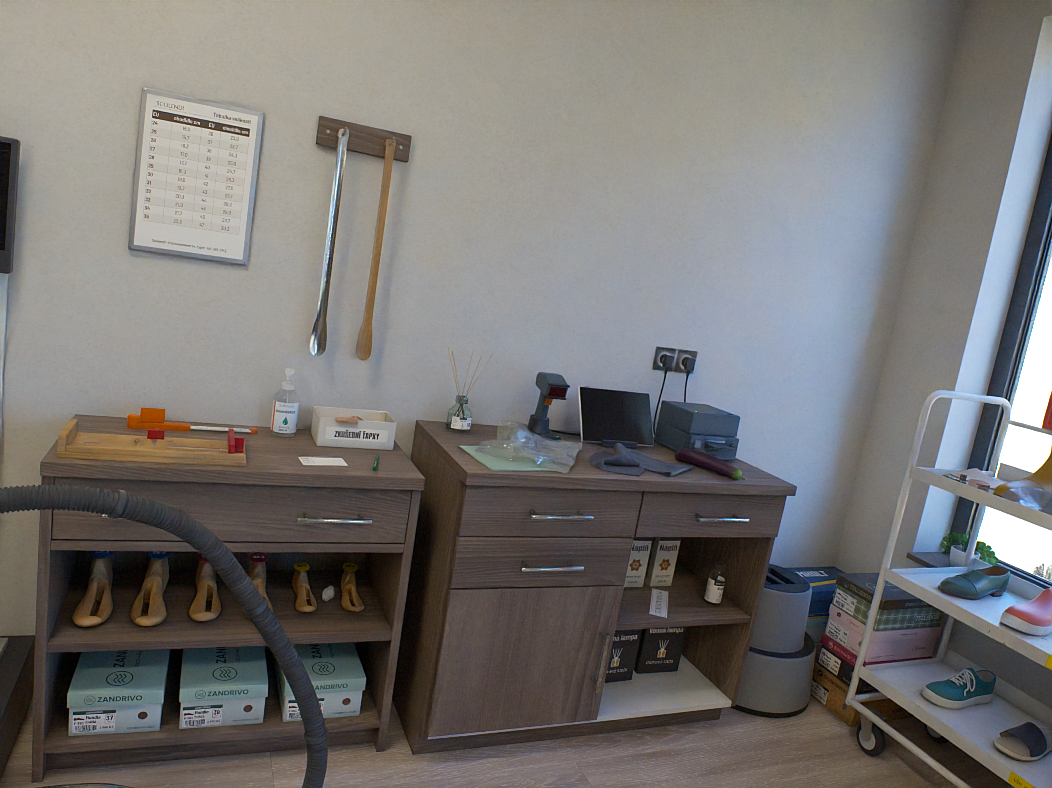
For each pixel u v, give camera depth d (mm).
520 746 2017
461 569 1768
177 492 1577
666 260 2345
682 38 2204
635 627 2036
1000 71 2443
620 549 1931
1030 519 1816
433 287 2081
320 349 1948
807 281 2576
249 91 1802
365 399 2076
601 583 1932
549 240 2182
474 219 2084
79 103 1673
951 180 2589
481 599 1806
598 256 2253
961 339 2507
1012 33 2411
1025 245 2493
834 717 2417
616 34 2124
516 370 2231
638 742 2120
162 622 1704
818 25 2374
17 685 1683
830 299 2632
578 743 2071
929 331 2625
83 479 1501
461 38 1965
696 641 2418
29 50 1615
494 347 2189
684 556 2518
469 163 2045
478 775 1872
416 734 1899
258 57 1793
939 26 2563
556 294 2227
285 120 1847
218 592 1889
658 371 2422
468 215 2075
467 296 2124
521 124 2076
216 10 1737
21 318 1720
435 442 1946
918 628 2409
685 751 2112
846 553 2880
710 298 2438
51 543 1504
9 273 1645
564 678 1953
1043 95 2386
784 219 2484
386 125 1941
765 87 2348
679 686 2274
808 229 2530
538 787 1864
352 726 1855
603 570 1925
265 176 1857
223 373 1919
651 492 1930
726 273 2441
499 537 1790
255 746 1809
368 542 1766
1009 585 2231
